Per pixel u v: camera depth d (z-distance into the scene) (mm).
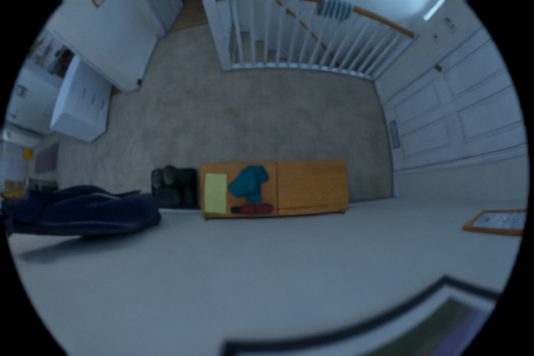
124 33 979
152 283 242
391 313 122
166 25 1571
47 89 568
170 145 1552
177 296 220
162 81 1615
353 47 1191
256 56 2117
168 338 116
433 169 954
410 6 770
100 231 334
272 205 1024
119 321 107
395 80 1276
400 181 1439
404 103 1237
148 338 102
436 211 600
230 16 1530
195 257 417
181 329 141
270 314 194
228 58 1419
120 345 66
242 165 1085
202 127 1571
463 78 422
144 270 287
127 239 475
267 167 1087
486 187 373
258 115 1590
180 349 103
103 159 1524
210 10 796
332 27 1749
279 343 121
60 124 823
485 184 385
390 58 1197
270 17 1672
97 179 1500
